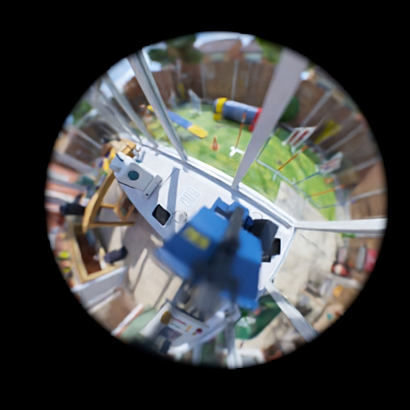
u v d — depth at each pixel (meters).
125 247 1.106
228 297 0.106
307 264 0.970
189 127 1.620
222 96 2.259
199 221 0.239
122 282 0.841
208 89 2.094
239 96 2.005
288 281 0.917
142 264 1.040
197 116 2.230
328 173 1.602
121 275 0.818
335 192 1.402
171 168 0.620
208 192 0.558
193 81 1.804
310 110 1.059
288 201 1.345
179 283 0.983
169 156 0.910
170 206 0.535
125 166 0.289
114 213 1.300
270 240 0.290
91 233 0.936
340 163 1.330
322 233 1.118
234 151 1.653
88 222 0.403
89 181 0.457
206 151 1.662
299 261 1.014
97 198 0.476
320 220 1.206
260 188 1.417
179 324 0.280
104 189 0.555
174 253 0.144
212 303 0.077
